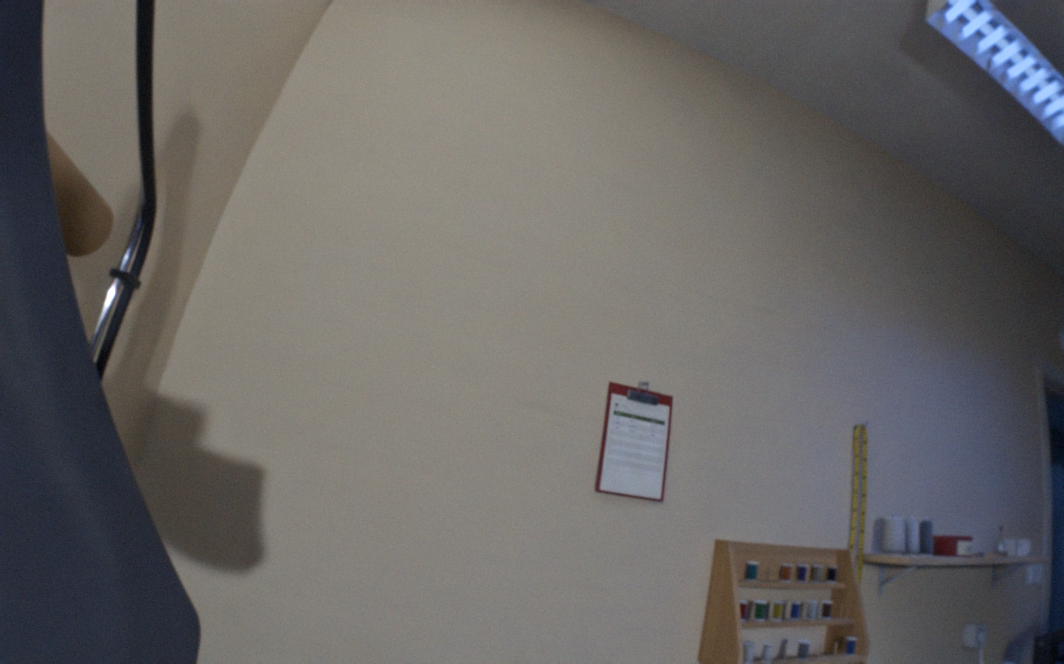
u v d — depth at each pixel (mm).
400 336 1046
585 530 1036
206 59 728
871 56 1384
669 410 1158
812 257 1437
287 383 959
